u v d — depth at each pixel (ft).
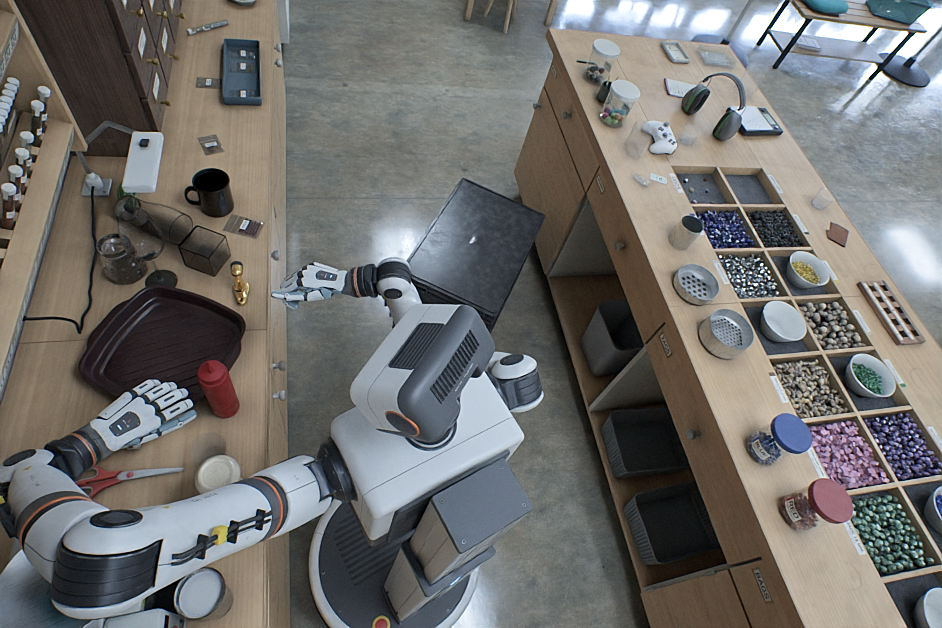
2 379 2.850
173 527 2.074
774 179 6.806
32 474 2.399
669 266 5.608
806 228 6.411
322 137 9.747
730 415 4.781
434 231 7.277
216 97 5.592
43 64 3.411
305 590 5.967
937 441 5.095
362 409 2.496
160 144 3.974
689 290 5.442
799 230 6.393
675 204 6.154
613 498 6.901
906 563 4.409
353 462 2.879
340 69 10.873
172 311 4.223
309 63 10.781
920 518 4.760
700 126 7.102
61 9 3.817
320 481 2.959
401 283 3.526
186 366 4.015
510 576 6.474
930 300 10.751
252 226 4.800
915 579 4.445
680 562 6.577
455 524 2.658
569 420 7.738
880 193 12.417
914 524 4.629
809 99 14.082
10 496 2.339
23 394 3.701
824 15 13.470
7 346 2.876
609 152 6.414
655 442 7.365
